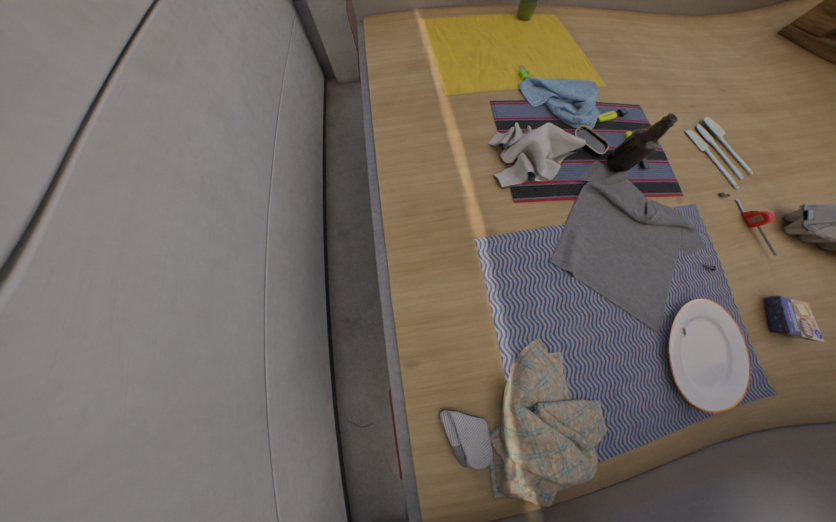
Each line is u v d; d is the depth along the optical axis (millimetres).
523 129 602
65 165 230
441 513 366
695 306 437
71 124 235
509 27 750
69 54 239
